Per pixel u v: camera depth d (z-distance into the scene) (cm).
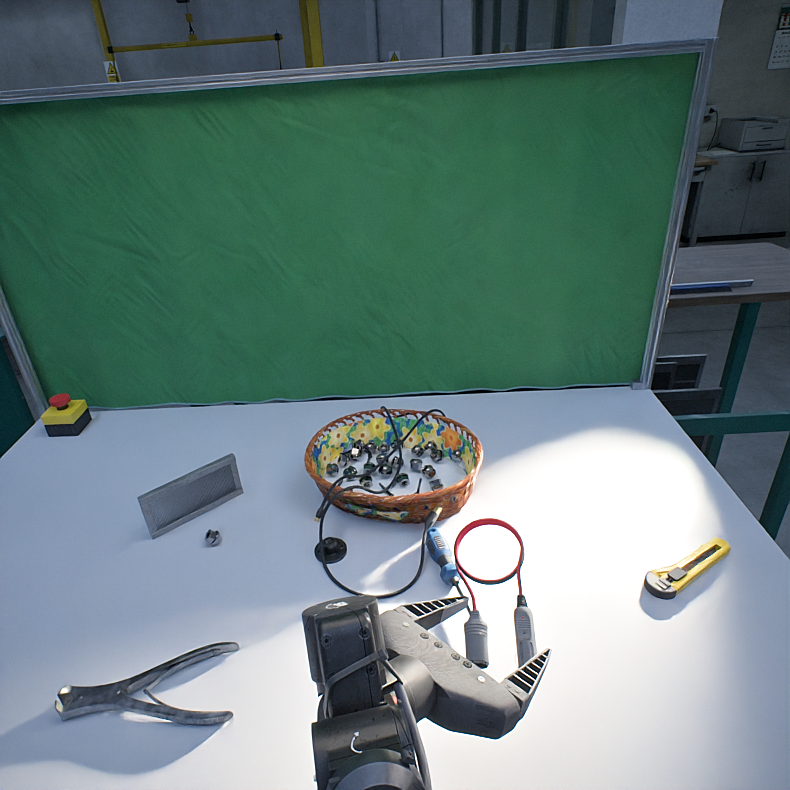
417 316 121.8
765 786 57.4
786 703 64.4
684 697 65.8
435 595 80.7
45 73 806.0
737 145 476.2
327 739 33.2
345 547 89.2
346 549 88.8
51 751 65.1
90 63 799.7
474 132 103.5
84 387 132.3
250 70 802.8
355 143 104.6
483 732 44.7
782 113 501.3
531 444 110.7
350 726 33.8
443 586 82.0
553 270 115.6
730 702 64.9
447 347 124.6
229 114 103.4
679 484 97.8
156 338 125.8
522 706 46.7
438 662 47.7
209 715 65.8
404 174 107.7
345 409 126.8
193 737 65.5
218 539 91.7
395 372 127.8
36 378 128.8
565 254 113.6
